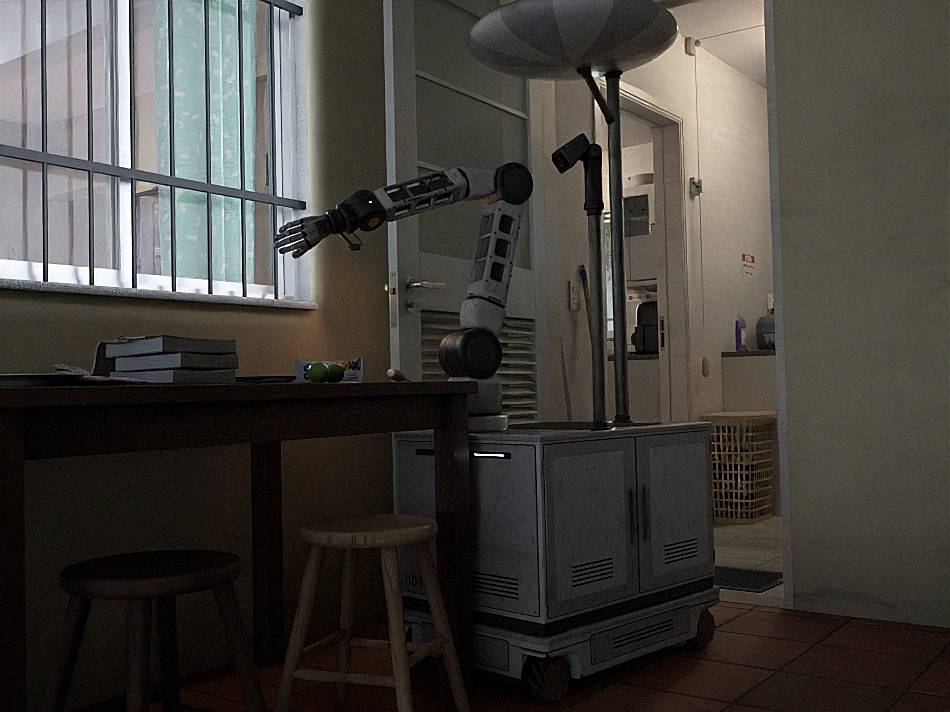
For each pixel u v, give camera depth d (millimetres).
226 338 2714
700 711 2195
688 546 2656
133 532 2455
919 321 2931
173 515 2552
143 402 1603
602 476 2404
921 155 2934
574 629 2307
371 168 3222
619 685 2397
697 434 2712
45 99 2327
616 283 2901
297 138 3022
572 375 4199
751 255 5947
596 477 2387
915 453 2933
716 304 5485
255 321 2800
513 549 2304
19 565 1446
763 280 6094
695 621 2657
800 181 3148
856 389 3036
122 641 2419
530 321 3616
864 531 3017
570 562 2305
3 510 1430
